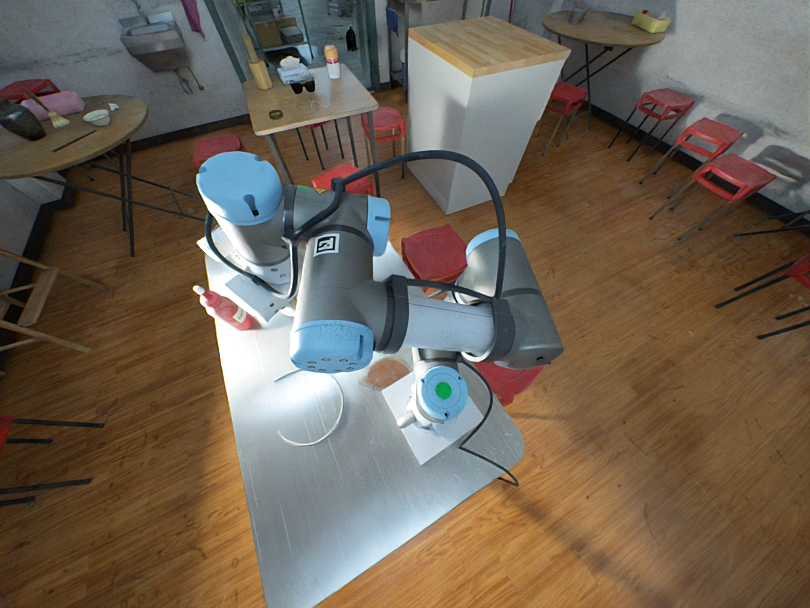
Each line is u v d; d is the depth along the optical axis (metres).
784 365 1.380
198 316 1.590
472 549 1.024
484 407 0.615
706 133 1.757
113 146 1.279
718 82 1.965
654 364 1.396
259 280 0.308
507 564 0.999
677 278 1.688
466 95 1.332
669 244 1.842
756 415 1.255
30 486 0.957
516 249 0.306
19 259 1.301
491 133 1.572
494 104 1.420
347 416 0.609
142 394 1.351
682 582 0.960
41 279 1.365
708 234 1.889
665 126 2.344
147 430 1.261
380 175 2.304
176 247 1.892
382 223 0.238
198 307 1.623
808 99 1.652
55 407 1.320
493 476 0.544
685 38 2.023
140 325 1.563
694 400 1.297
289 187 0.226
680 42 2.055
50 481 1.153
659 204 2.064
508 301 0.272
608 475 1.142
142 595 0.963
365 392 0.637
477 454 0.557
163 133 2.593
